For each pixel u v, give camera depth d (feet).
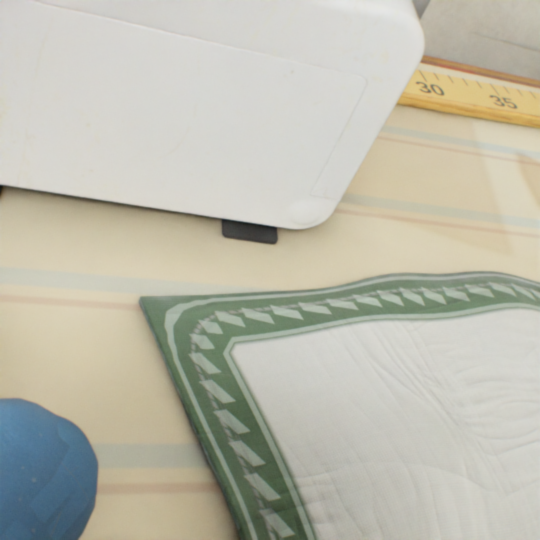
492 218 1.019
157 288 0.718
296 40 0.603
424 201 0.995
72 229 0.741
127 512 0.541
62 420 0.252
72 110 0.649
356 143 0.711
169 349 0.650
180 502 0.560
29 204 0.748
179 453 0.591
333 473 0.593
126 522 0.535
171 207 0.773
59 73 0.614
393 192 0.987
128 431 0.591
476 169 1.111
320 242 0.855
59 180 0.725
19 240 0.707
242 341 0.691
